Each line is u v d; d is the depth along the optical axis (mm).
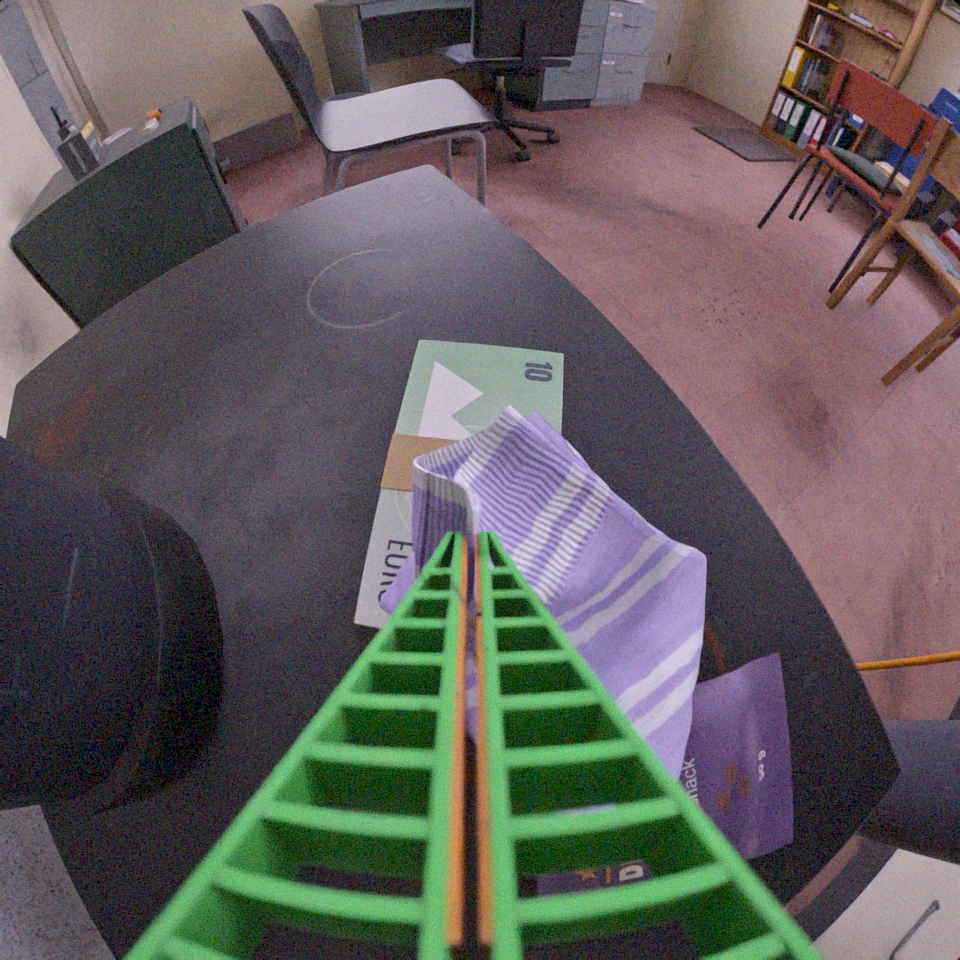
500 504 124
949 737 160
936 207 1259
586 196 1334
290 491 161
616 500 129
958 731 156
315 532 154
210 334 199
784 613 139
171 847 99
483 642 62
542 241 1197
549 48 998
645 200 1345
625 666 120
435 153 1494
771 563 147
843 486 857
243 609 141
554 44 983
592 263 1155
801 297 1153
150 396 183
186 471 165
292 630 139
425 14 1372
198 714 114
